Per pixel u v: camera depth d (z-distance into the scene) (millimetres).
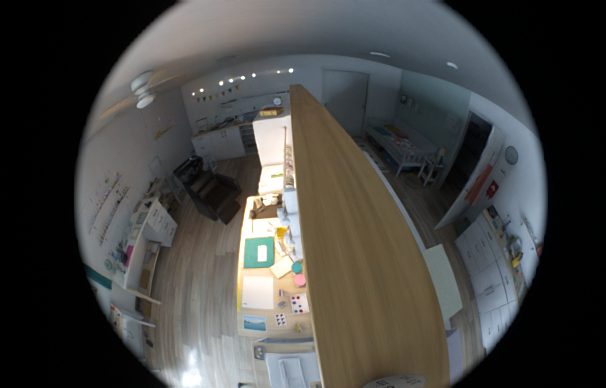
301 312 757
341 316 125
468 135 2841
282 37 1047
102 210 602
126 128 991
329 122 482
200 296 1414
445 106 1946
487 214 1139
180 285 1448
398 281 145
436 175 2687
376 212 219
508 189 852
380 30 608
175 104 2349
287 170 848
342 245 185
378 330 108
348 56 2574
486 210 1190
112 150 759
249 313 732
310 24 688
